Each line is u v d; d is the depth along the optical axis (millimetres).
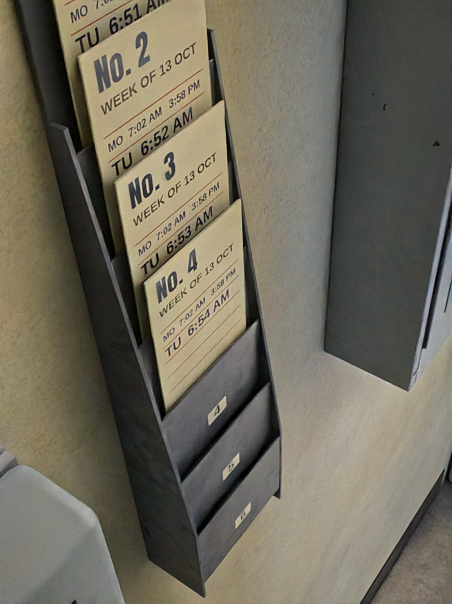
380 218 644
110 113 362
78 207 380
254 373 570
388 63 551
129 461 543
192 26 385
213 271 467
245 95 485
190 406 505
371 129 595
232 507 596
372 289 701
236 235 472
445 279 676
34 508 313
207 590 808
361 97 583
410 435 1360
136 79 367
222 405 545
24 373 418
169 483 524
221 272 475
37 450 456
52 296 411
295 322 706
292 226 618
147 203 399
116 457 537
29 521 309
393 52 544
